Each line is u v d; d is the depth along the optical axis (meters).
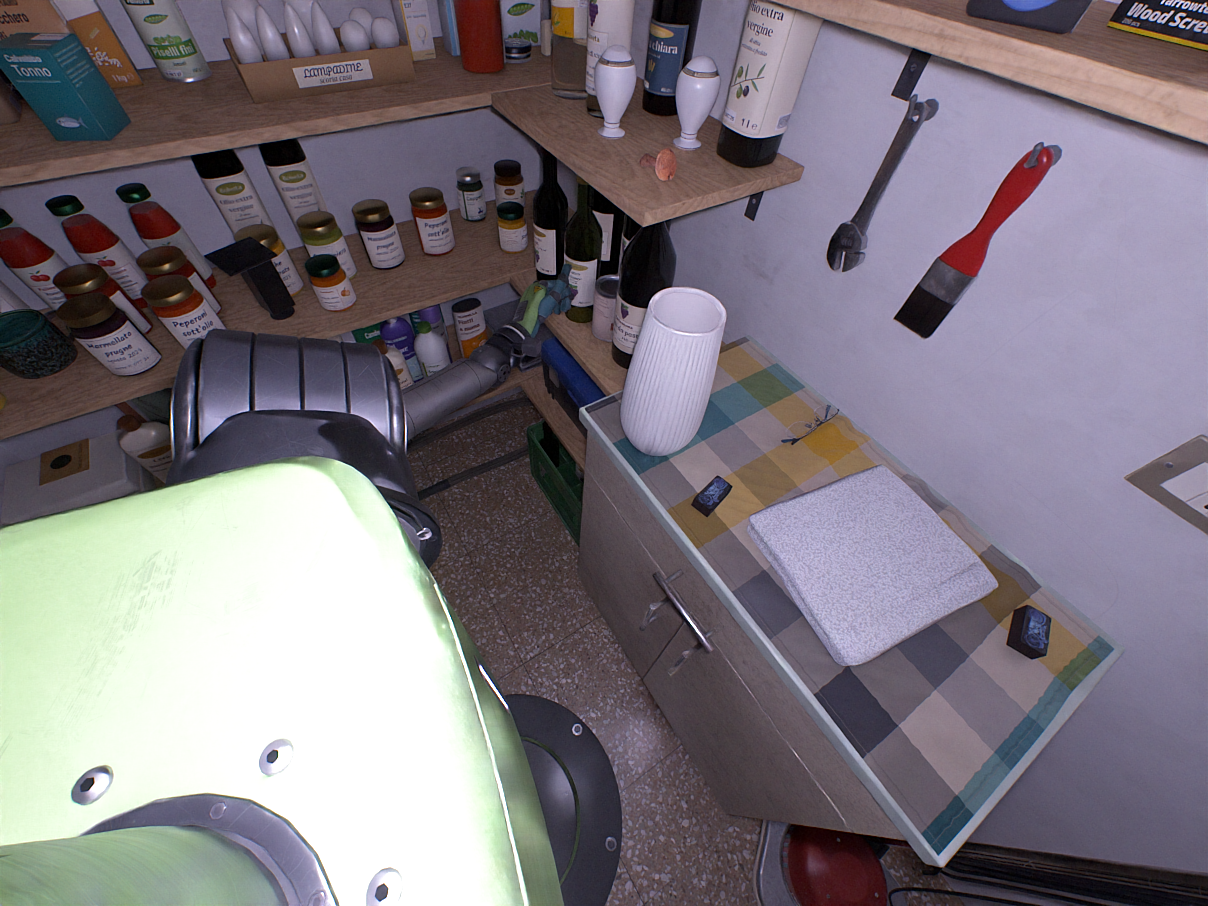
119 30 0.779
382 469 0.223
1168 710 0.587
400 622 0.126
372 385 0.246
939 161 0.558
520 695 1.262
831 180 0.675
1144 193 0.436
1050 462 0.586
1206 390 0.453
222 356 0.218
